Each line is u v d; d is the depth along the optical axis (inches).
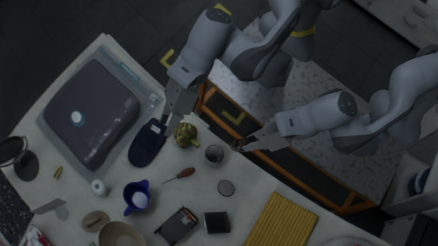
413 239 62.55
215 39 31.91
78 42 71.14
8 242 18.92
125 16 81.87
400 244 64.42
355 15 117.09
